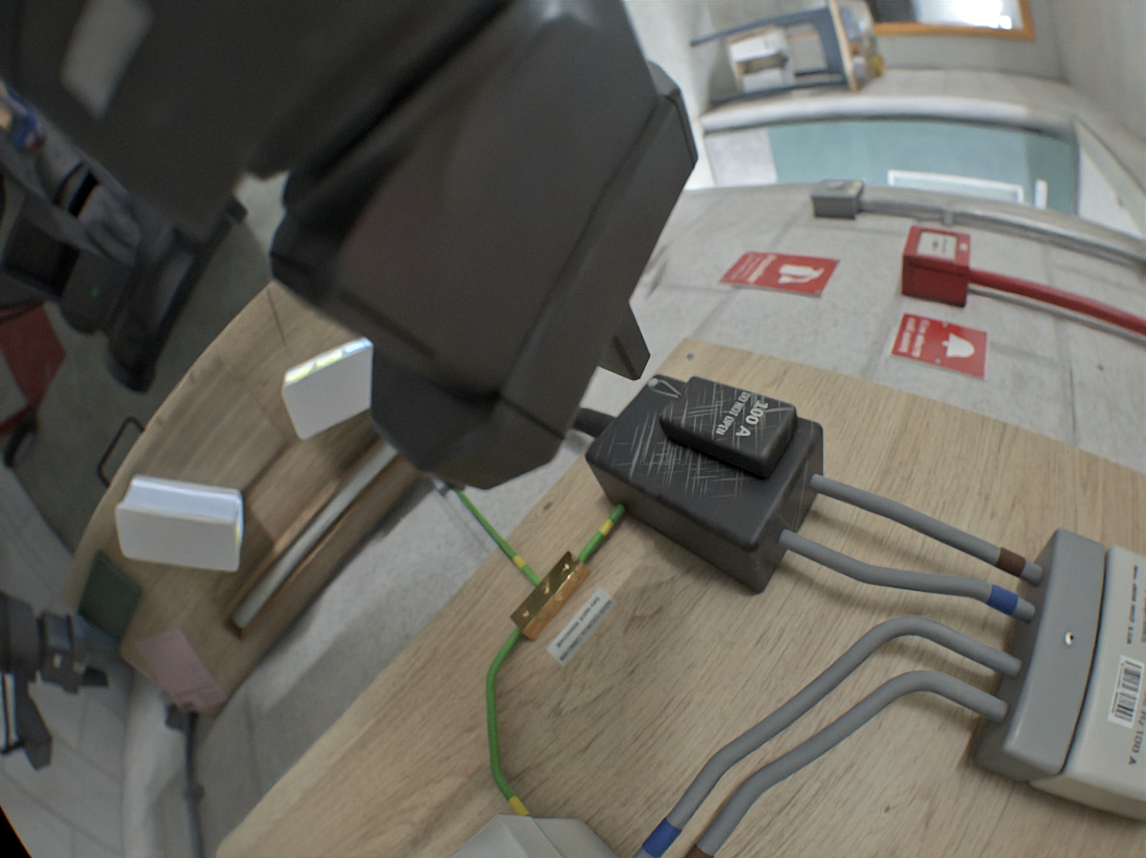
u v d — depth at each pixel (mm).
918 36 1708
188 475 307
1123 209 386
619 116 76
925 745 133
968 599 173
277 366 377
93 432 540
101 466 240
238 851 152
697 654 237
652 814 171
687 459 277
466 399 78
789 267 540
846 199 556
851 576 198
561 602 299
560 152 66
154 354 623
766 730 159
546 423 86
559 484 401
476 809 198
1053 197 833
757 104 1784
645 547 313
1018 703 94
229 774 250
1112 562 90
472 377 69
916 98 1120
